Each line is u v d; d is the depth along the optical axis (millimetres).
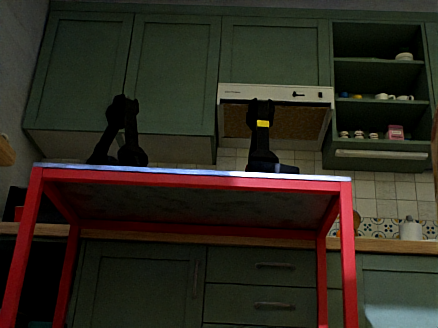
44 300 2508
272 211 1791
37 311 2488
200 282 1952
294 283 1945
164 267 1986
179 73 2660
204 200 1733
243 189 1553
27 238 1473
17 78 2504
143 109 2578
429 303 1915
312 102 2447
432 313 1900
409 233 2480
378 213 2668
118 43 2743
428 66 2645
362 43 2913
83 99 2607
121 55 2702
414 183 2731
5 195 2429
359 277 1950
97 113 2573
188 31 2767
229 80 2629
